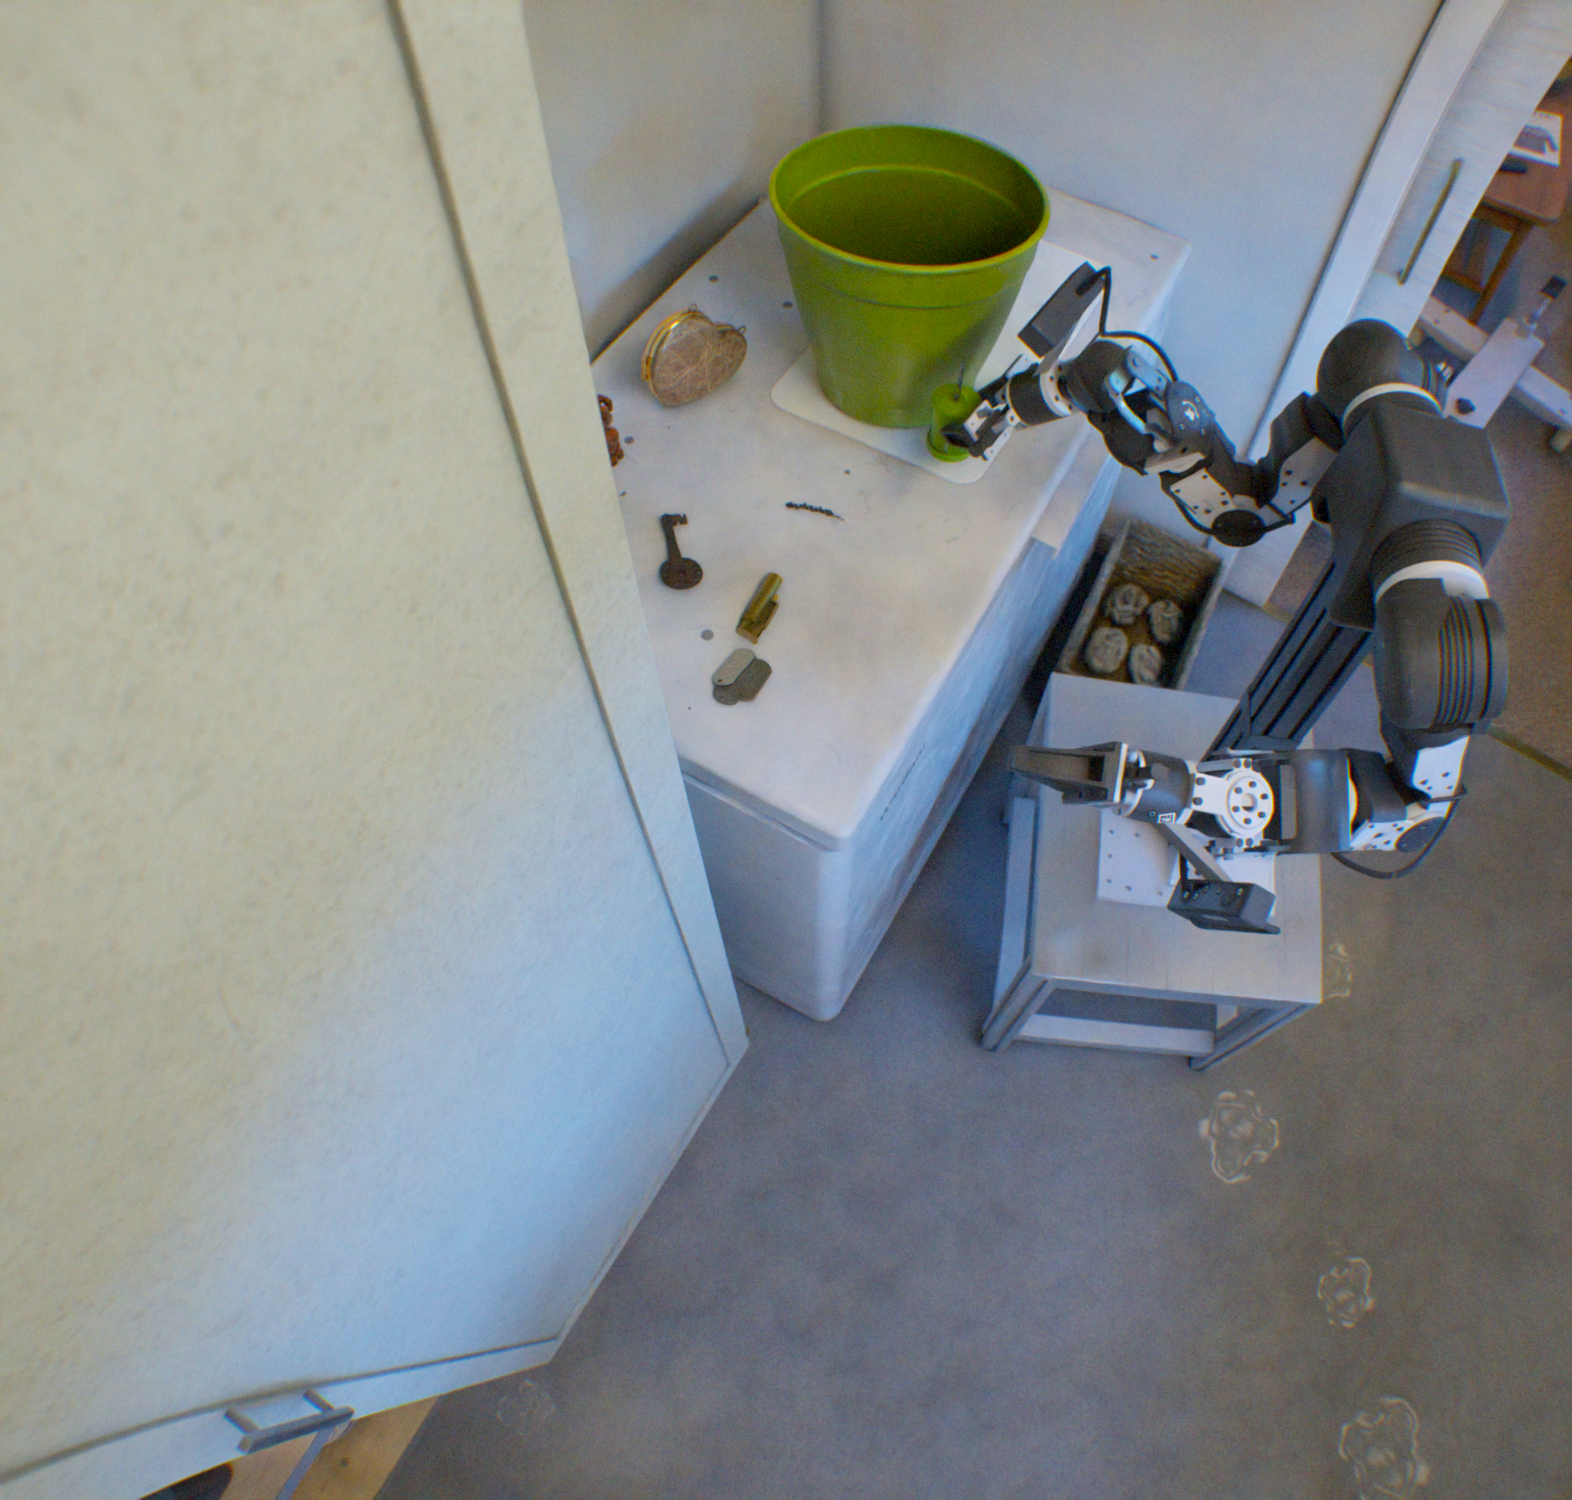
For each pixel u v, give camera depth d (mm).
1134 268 1424
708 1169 1689
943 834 1954
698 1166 1691
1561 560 2276
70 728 293
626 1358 1544
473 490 442
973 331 1092
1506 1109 1694
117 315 244
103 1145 382
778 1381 1531
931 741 1270
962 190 1163
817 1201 1666
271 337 300
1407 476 742
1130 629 2145
